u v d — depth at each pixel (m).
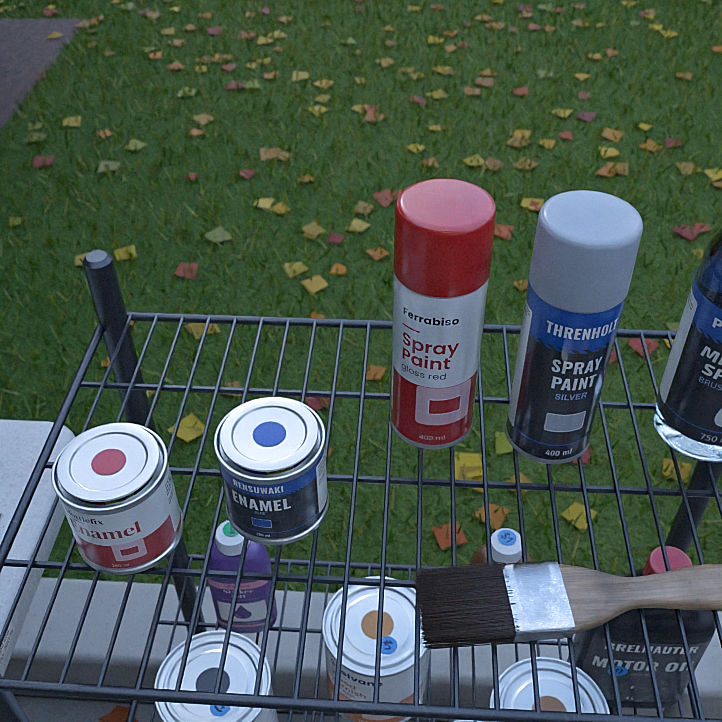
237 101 3.047
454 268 0.536
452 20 3.530
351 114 2.965
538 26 3.507
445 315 0.562
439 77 3.152
